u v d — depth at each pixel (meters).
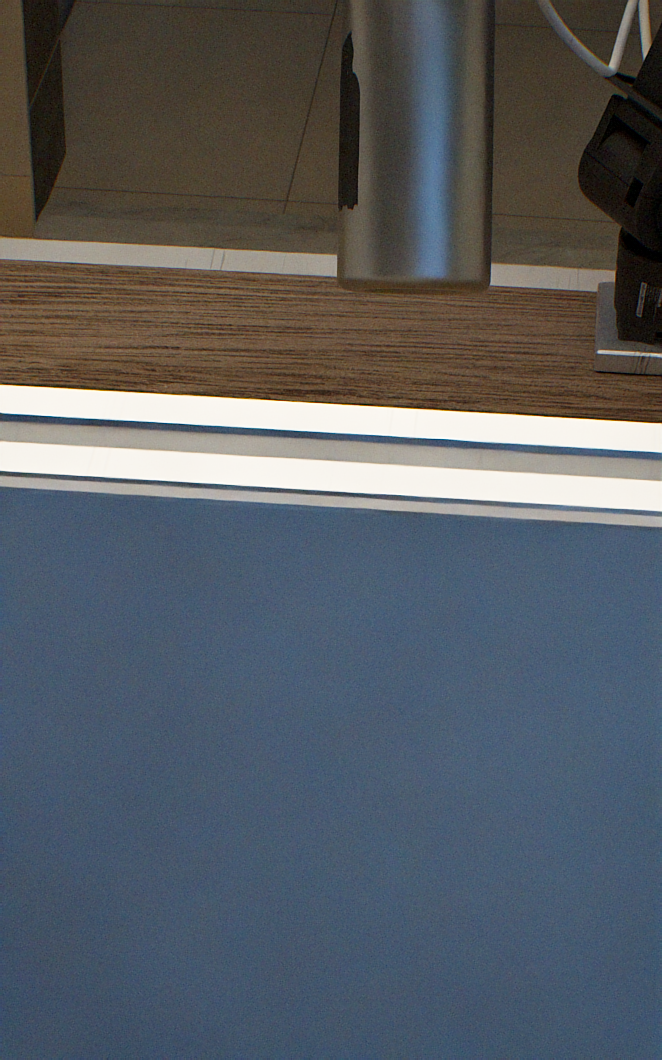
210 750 0.759
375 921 0.792
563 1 3.792
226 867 0.785
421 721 0.746
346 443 0.733
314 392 1.731
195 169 3.435
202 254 1.861
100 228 3.308
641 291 1.726
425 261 1.325
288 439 0.734
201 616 0.732
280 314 1.799
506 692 0.737
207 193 3.390
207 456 0.724
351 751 0.755
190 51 3.673
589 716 0.740
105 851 0.786
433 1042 0.820
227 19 3.744
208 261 1.854
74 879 0.794
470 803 0.762
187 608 0.731
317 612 0.727
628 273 1.728
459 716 0.744
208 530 0.715
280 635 0.733
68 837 0.784
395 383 1.740
